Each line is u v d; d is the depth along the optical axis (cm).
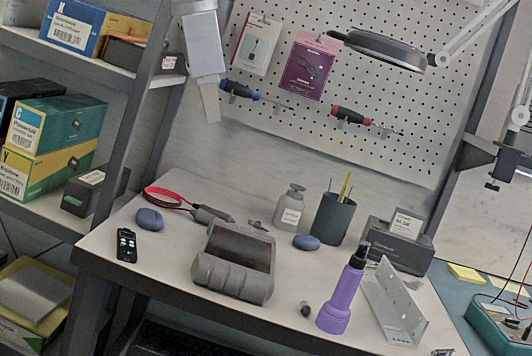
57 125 105.2
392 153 128.4
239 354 122.3
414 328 77.1
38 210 99.0
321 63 124.5
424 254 108.4
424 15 126.6
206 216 98.3
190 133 132.4
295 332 70.2
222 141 132.1
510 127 103.9
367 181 131.0
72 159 117.8
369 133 128.4
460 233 130.5
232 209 114.5
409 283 102.7
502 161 101.4
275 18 128.2
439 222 127.6
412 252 108.7
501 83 128.4
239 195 127.0
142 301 128.6
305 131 129.1
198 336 129.4
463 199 130.1
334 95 128.4
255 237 91.4
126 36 107.2
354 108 128.3
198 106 129.9
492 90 128.6
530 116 109.8
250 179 132.2
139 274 70.8
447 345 78.7
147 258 76.2
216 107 81.1
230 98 129.3
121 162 96.5
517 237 129.9
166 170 133.1
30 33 101.7
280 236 107.9
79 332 78.7
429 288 104.4
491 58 125.8
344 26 127.6
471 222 130.3
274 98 129.1
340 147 128.9
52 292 117.9
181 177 124.3
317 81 124.6
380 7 127.0
